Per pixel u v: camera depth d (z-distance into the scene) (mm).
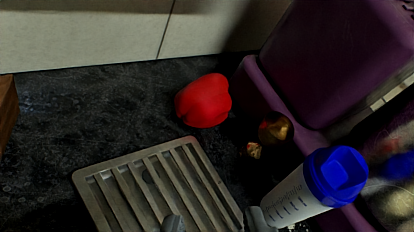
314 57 387
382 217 391
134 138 391
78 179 316
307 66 399
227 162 450
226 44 553
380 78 354
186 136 415
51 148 333
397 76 407
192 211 365
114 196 338
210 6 441
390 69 342
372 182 388
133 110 410
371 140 398
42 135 334
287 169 463
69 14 327
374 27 323
